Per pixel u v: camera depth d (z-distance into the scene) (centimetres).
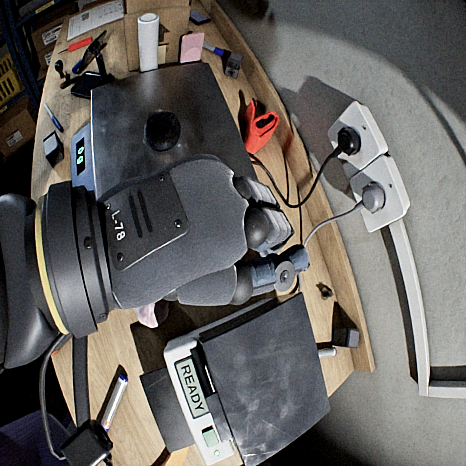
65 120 35.4
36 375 76.1
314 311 41.5
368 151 25.8
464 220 15.2
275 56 42.2
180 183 10.1
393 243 29.0
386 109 23.5
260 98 50.4
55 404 76.2
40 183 31.0
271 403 22.0
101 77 35.9
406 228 25.9
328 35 27.4
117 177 31.2
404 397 27.7
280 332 24.5
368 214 28.9
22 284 5.2
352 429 45.7
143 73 37.6
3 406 54.1
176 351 24.6
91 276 6.8
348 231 38.8
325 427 60.9
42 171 31.6
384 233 30.5
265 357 23.3
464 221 15.2
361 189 29.1
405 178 24.1
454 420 13.6
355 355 40.1
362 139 26.2
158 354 31.7
